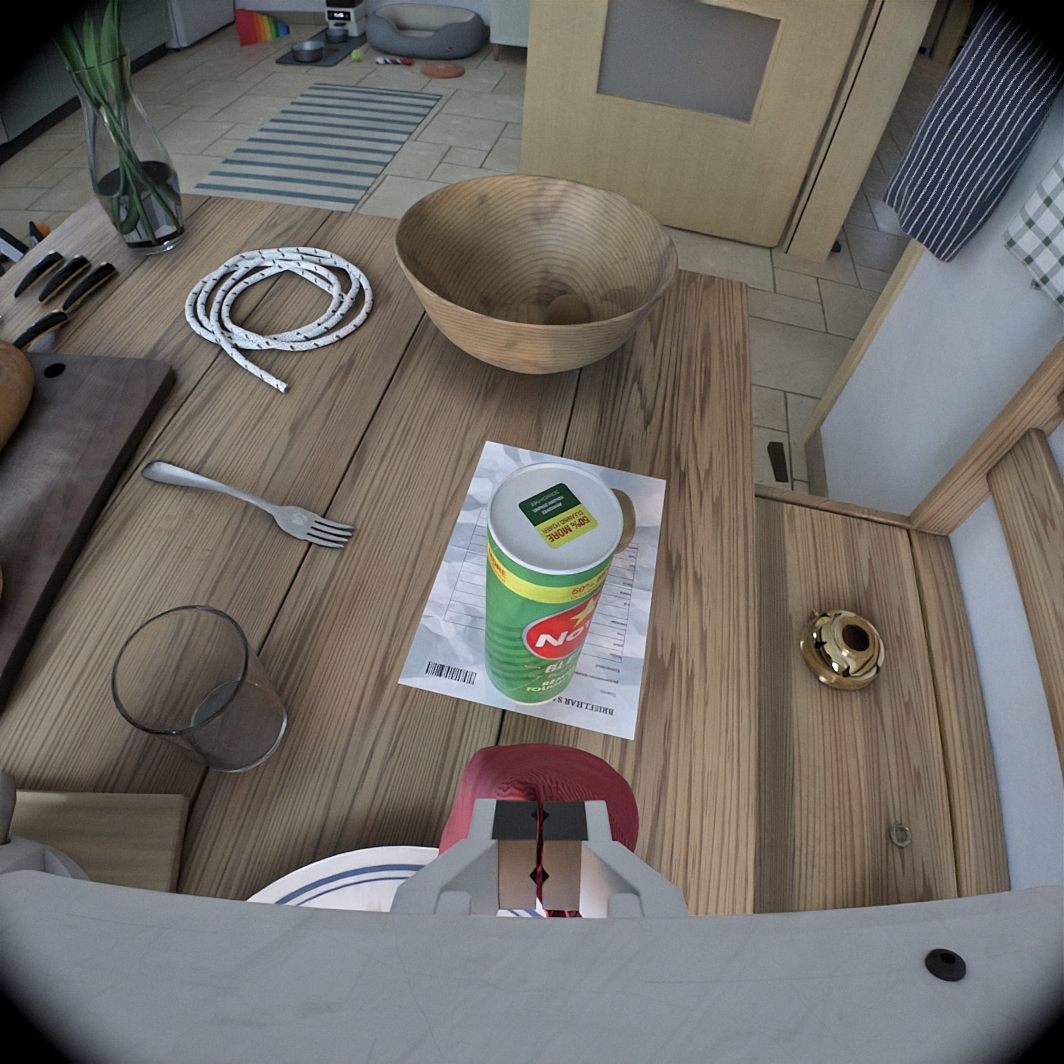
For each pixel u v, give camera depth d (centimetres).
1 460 47.6
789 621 81.3
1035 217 66.6
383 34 306.3
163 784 36.9
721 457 57.1
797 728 72.9
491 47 336.6
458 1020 7.2
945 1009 7.0
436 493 51.8
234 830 35.9
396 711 41.1
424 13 326.3
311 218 74.7
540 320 64.7
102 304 62.6
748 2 161.5
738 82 181.8
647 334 66.6
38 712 38.3
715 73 181.0
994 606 80.3
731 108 188.7
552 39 180.4
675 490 54.3
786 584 84.6
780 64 173.6
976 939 8.1
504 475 53.5
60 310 61.7
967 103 83.2
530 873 12.5
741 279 210.9
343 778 38.4
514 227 64.2
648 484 54.4
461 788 27.8
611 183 215.8
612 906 10.3
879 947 8.2
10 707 38.2
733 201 212.4
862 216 252.0
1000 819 67.9
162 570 45.4
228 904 9.1
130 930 8.2
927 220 97.5
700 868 37.1
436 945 8.4
